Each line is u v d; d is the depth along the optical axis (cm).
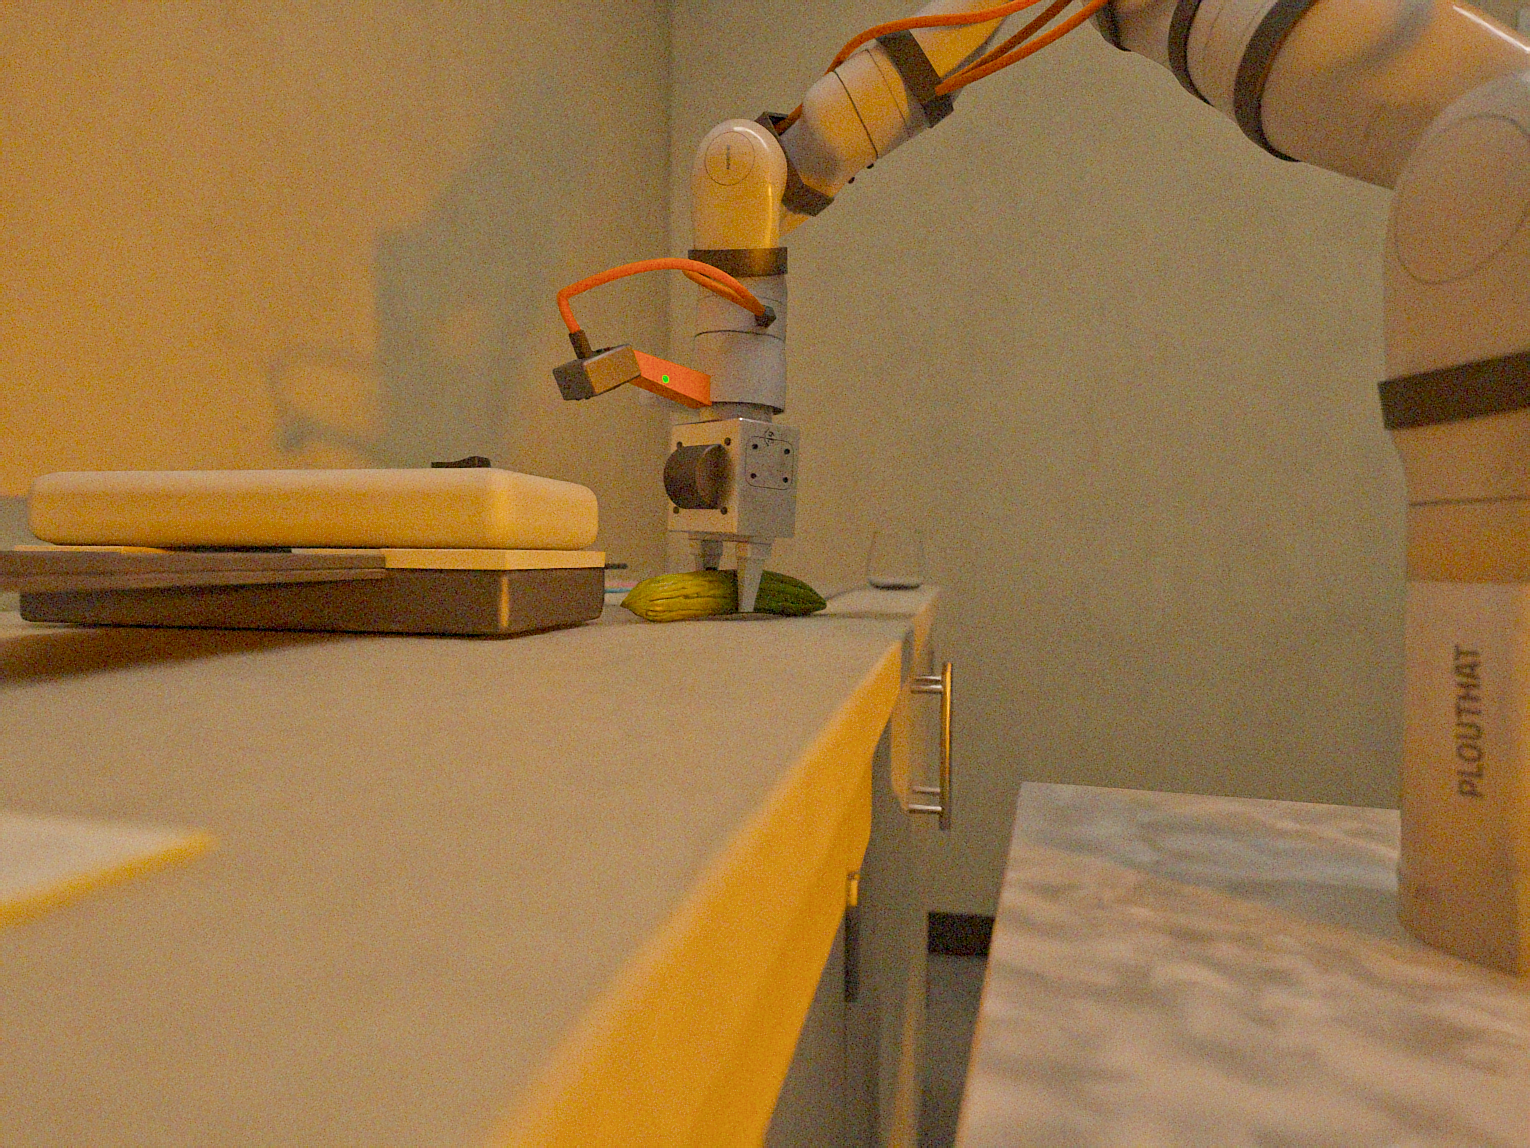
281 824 17.4
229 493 56.8
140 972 11.3
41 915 13.0
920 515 229.0
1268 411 213.3
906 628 66.6
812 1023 36.5
